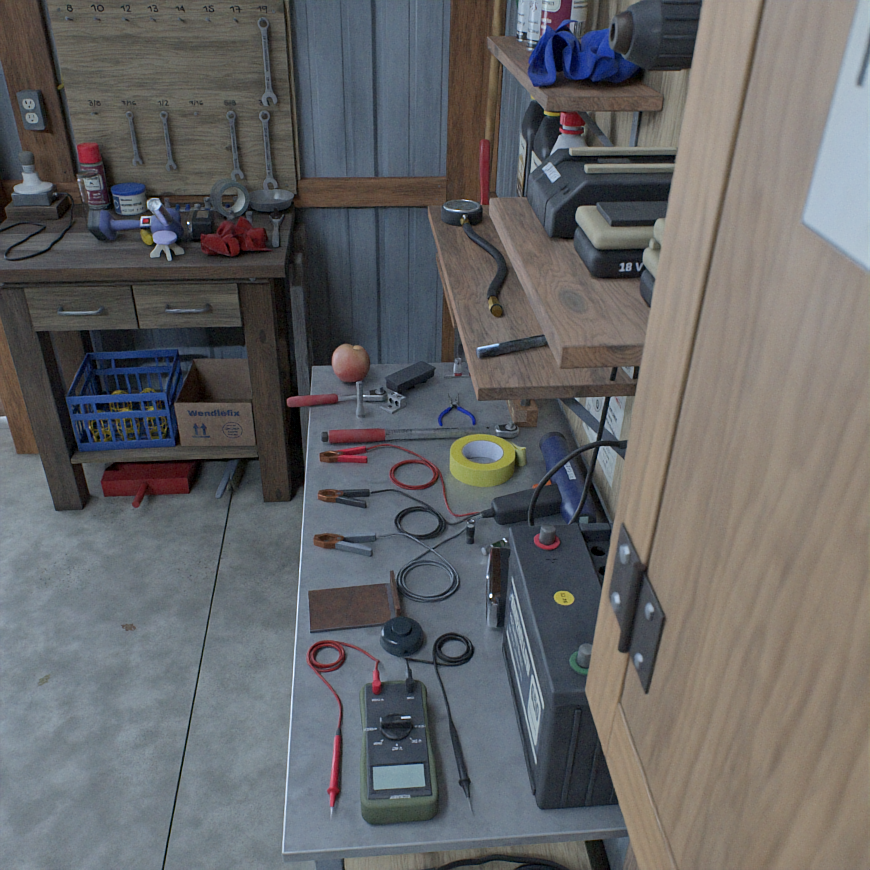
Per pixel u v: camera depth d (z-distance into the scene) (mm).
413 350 3127
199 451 2689
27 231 2462
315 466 1497
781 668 263
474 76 2589
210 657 2230
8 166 2650
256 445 2723
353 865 1451
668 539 357
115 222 2365
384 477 1472
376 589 1227
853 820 226
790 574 255
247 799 1884
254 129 2602
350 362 1706
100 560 2544
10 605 2380
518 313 1220
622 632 407
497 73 2062
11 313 2365
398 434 1558
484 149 2059
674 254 339
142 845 1790
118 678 2166
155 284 2317
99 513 2735
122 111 2541
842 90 219
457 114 2645
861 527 218
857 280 216
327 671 1102
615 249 694
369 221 2846
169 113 2556
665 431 356
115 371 2861
